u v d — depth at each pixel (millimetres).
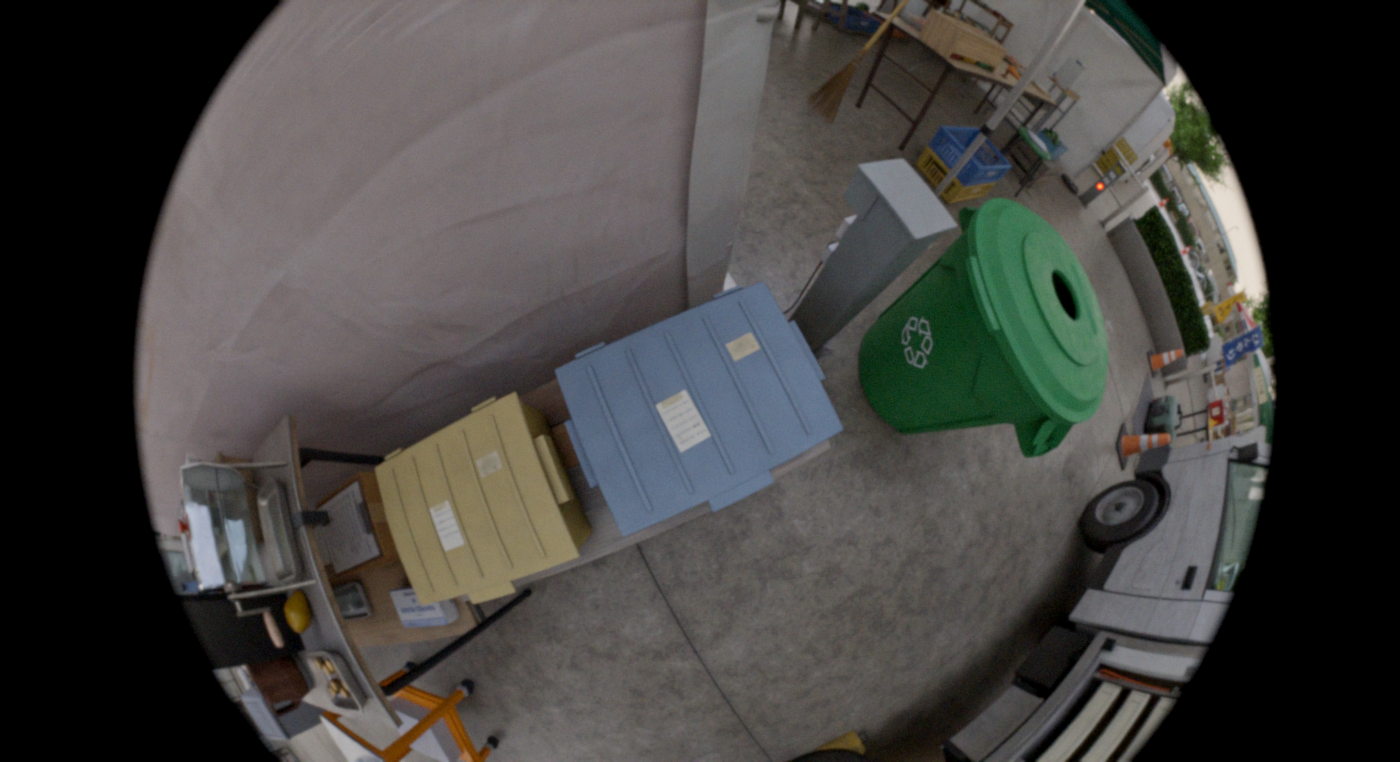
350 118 153
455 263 466
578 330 893
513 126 306
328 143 153
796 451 493
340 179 203
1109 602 492
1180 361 1073
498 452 474
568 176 426
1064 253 517
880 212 528
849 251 669
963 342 635
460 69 197
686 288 957
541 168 390
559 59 251
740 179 577
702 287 944
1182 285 872
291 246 205
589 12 210
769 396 510
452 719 634
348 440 680
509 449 476
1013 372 502
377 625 611
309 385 408
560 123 334
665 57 300
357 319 401
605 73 294
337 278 309
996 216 534
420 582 410
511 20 175
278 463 270
